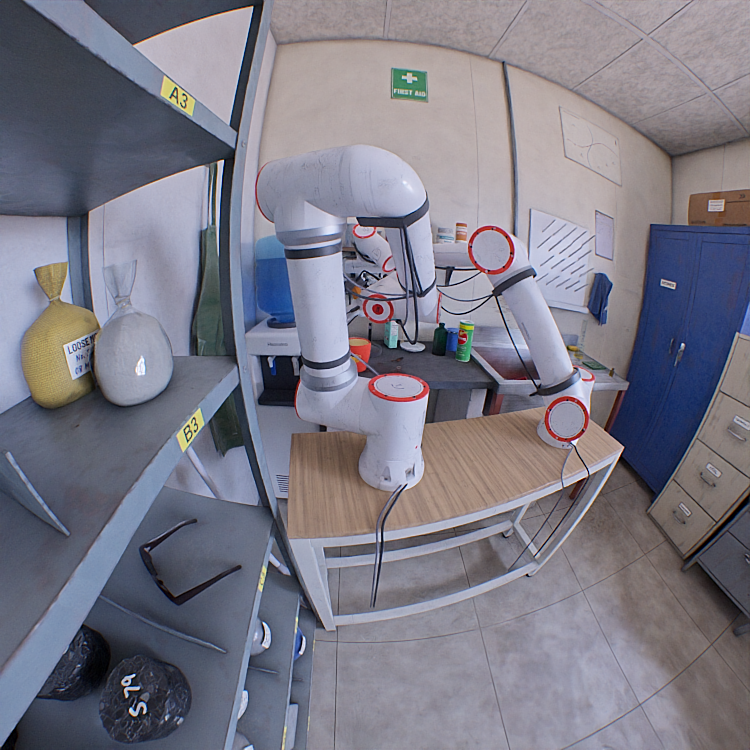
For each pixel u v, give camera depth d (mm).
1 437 114
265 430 1275
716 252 622
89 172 146
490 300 1426
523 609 774
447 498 536
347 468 623
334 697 469
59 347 185
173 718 86
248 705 242
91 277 336
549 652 529
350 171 291
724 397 608
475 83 890
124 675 98
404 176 305
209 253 790
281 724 217
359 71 877
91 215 288
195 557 355
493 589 920
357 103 979
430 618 823
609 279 1351
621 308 1429
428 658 633
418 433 542
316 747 287
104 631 151
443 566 1090
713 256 648
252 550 404
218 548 390
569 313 1452
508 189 1176
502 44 638
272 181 324
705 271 728
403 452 540
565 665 450
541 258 1313
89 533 87
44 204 151
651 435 1252
